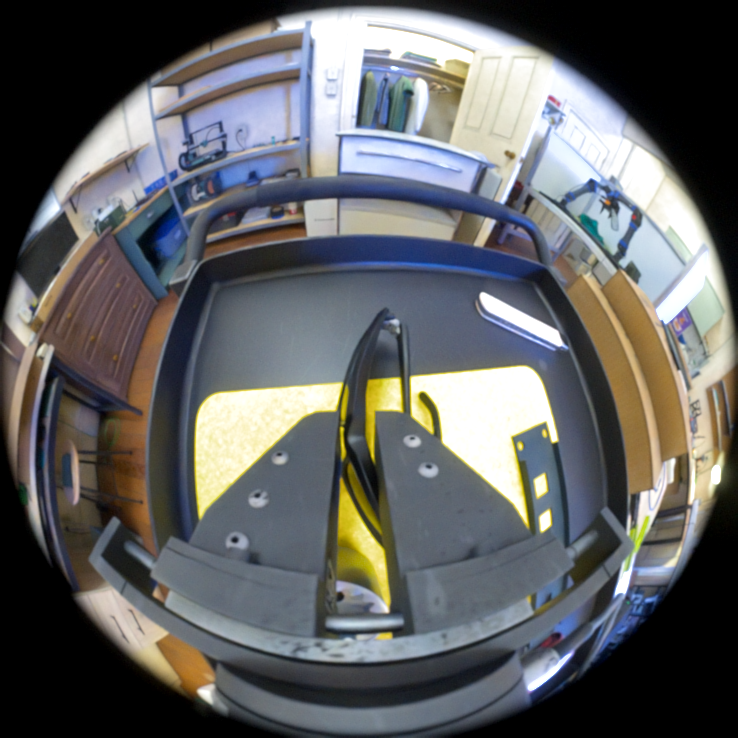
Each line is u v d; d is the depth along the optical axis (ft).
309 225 4.367
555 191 3.371
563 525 0.335
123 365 2.525
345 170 1.550
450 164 1.366
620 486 0.314
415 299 0.590
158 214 2.453
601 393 0.462
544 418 0.468
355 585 0.189
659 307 1.179
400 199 0.578
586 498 0.376
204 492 0.332
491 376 0.503
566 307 0.588
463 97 1.956
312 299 0.558
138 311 2.913
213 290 0.551
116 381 2.296
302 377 0.467
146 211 2.012
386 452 0.229
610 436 0.407
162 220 3.676
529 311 0.644
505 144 2.082
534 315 0.640
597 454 0.438
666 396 0.286
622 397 0.489
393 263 0.632
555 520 0.344
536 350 0.571
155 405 0.303
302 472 0.196
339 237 0.524
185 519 0.296
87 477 1.397
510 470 0.409
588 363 0.519
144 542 1.589
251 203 0.490
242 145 2.861
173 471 0.319
